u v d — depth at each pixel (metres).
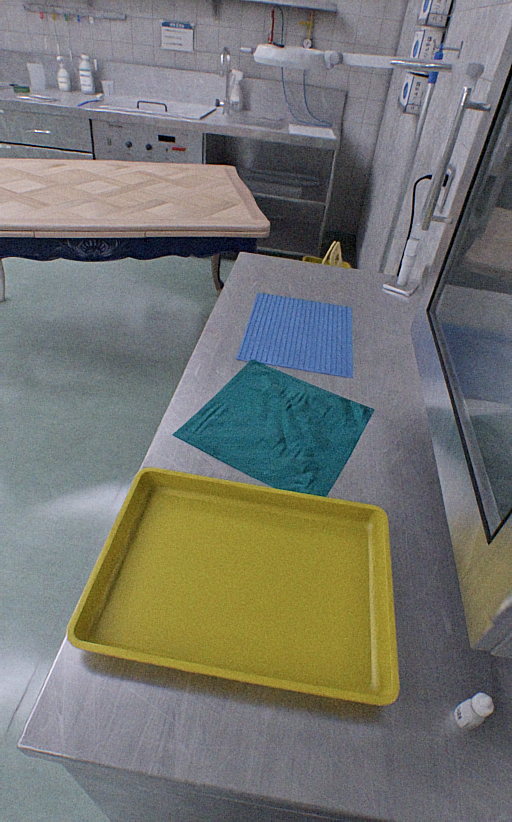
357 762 0.448
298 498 0.662
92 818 1.006
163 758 0.435
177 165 2.383
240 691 0.488
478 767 0.452
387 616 0.539
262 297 1.155
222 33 2.995
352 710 0.483
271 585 0.583
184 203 1.931
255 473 0.723
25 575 1.426
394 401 0.898
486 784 0.442
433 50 1.622
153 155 2.904
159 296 2.849
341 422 0.834
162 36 3.037
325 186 3.299
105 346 2.396
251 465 0.735
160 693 0.478
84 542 1.536
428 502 0.714
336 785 0.432
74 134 2.882
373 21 2.849
